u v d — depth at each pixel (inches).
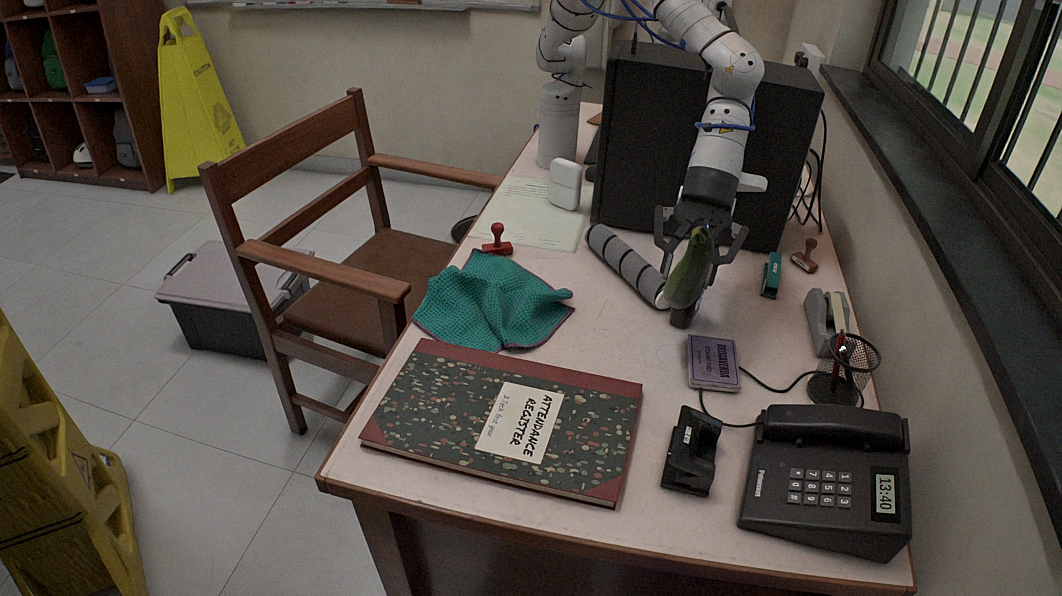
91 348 75.21
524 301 37.28
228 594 50.22
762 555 25.66
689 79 38.71
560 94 51.03
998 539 20.06
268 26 100.65
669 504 27.93
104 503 49.09
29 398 43.85
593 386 33.00
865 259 42.49
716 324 38.91
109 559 44.42
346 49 101.03
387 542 33.18
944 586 22.89
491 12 91.77
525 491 28.32
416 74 101.69
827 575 24.70
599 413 31.45
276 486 60.60
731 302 40.88
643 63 38.76
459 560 35.94
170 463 61.50
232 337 73.35
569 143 54.41
